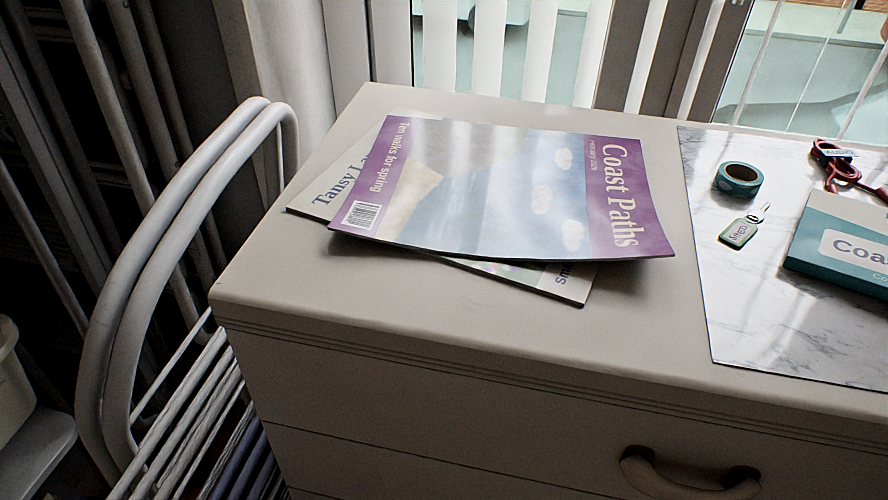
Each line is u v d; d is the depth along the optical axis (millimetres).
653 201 528
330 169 551
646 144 604
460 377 430
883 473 396
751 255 473
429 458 528
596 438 445
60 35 775
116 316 508
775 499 448
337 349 438
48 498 918
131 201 945
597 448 454
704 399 382
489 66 897
